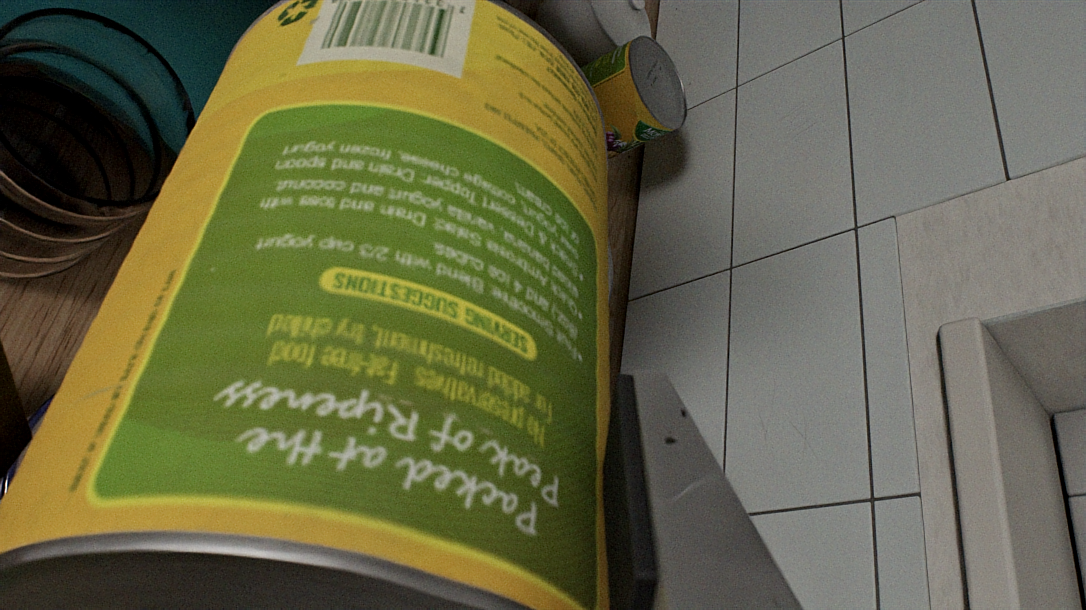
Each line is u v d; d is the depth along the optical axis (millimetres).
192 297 93
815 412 545
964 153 564
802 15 748
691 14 867
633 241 756
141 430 81
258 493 75
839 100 666
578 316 114
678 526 77
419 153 110
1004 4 602
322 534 74
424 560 77
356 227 99
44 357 365
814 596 487
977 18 614
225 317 90
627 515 82
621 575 83
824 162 645
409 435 83
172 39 450
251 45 137
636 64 628
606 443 105
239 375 84
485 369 93
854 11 705
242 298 91
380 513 77
